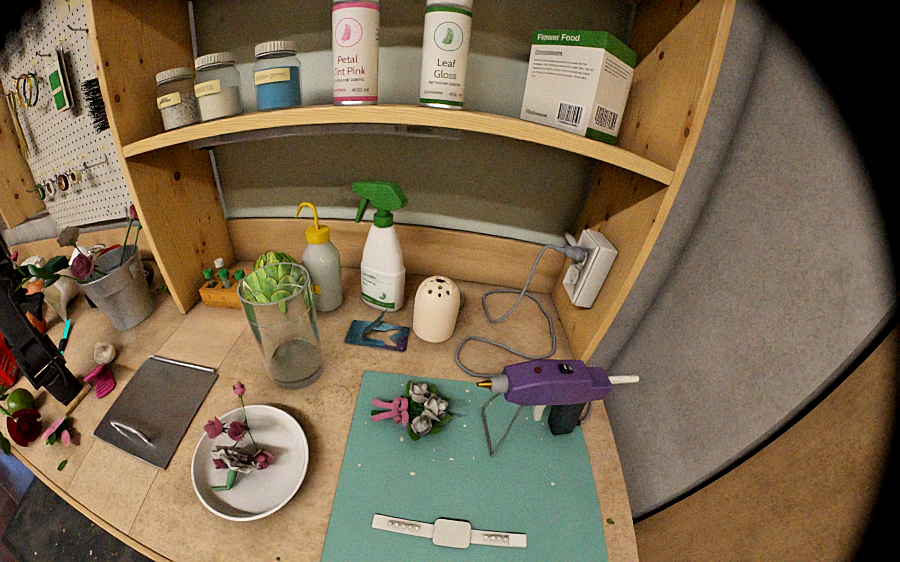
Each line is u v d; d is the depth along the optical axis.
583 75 0.262
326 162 0.547
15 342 0.278
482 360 0.520
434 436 0.411
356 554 0.298
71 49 0.279
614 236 0.408
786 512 0.209
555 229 0.572
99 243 0.735
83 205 0.616
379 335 0.553
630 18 0.252
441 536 0.312
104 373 0.439
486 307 0.618
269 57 0.320
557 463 0.381
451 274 0.688
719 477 0.407
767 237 0.288
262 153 0.539
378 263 0.530
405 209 0.602
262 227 0.661
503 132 0.280
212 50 0.371
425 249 0.653
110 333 0.529
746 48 0.185
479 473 0.373
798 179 0.199
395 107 0.280
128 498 0.302
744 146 0.296
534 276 0.653
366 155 0.529
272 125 0.302
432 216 0.605
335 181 0.575
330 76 0.420
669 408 0.548
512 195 0.542
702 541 0.363
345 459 0.381
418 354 0.524
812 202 0.183
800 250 0.223
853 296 0.136
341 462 0.381
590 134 0.308
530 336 0.570
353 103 0.322
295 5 0.319
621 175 0.374
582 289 0.458
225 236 0.667
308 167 0.557
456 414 0.438
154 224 0.439
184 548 0.275
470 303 0.635
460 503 0.345
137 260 0.502
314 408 0.438
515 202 0.551
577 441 0.405
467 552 0.302
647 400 0.636
